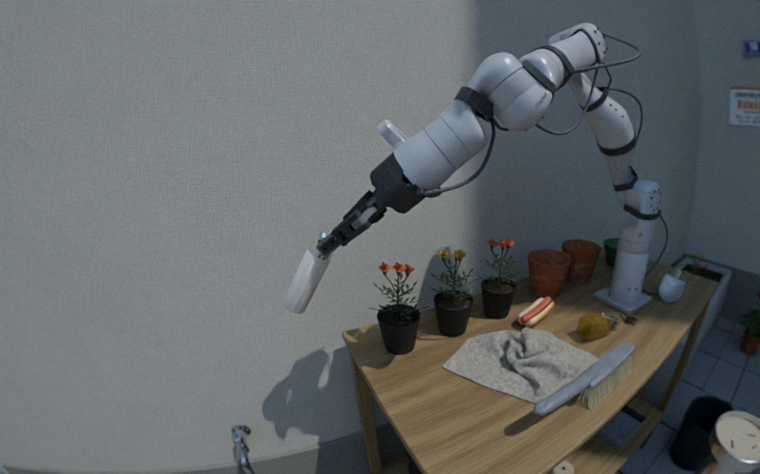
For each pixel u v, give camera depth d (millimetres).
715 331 1568
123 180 450
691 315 628
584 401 443
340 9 593
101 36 371
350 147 663
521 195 929
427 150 382
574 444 359
